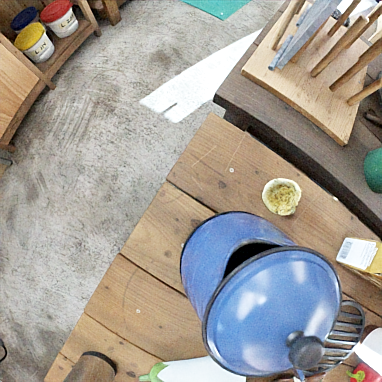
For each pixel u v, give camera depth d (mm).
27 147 1081
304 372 260
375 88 251
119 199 1055
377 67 366
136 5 1176
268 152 312
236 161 311
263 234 178
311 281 114
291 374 277
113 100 1102
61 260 1025
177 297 293
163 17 1161
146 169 1068
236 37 1144
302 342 85
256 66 337
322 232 301
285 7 377
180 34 1145
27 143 1084
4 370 928
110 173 1066
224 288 128
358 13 1213
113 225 1043
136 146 1078
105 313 290
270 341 102
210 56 1128
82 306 1002
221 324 118
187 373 236
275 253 130
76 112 1098
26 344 965
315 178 456
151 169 1068
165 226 303
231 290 125
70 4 809
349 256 266
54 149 1079
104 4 946
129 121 1090
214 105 1098
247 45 1139
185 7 1171
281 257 129
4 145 974
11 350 953
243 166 310
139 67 1121
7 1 742
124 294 293
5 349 920
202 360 255
